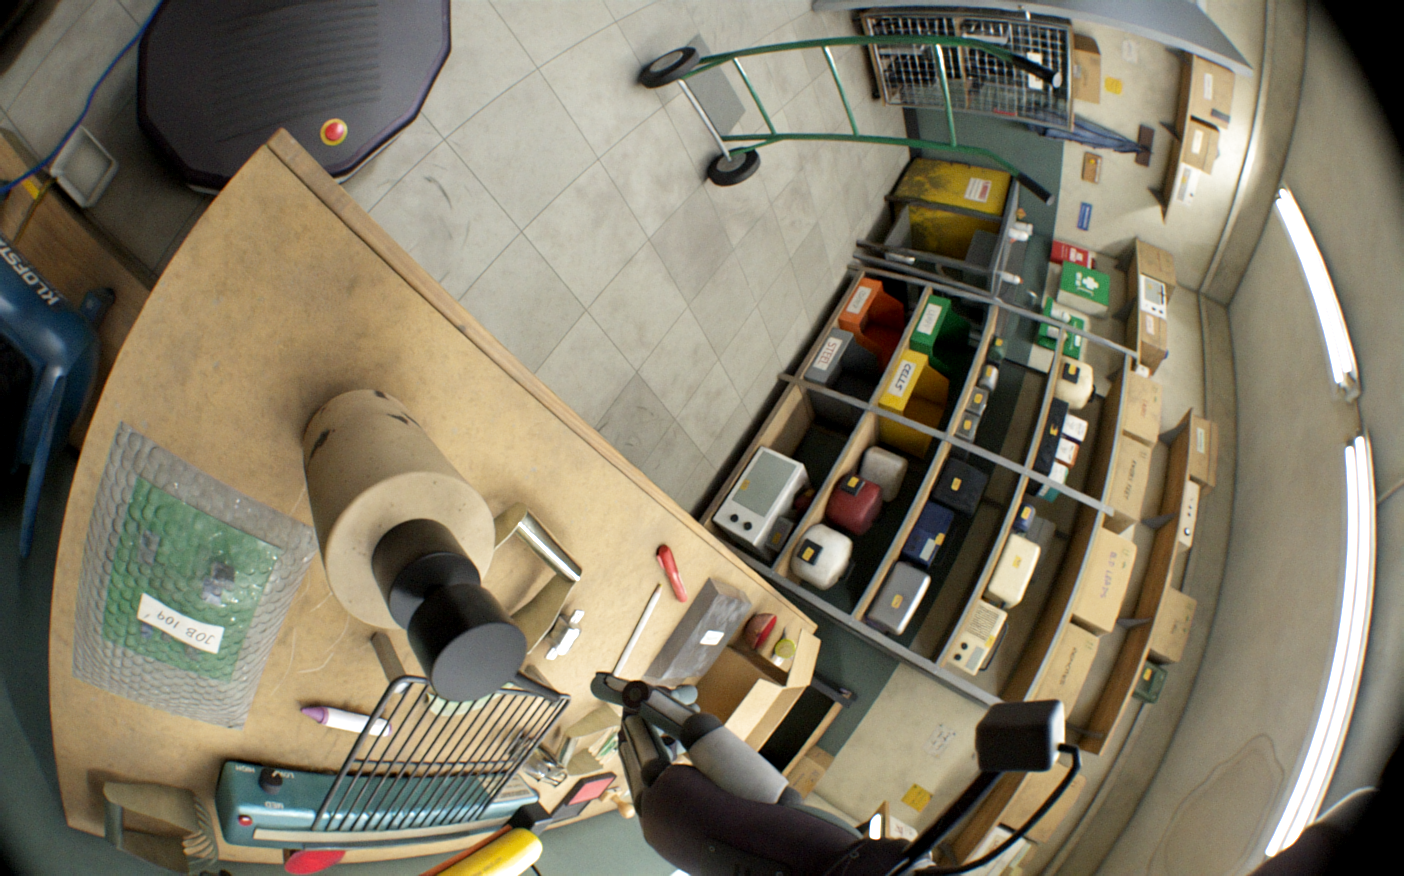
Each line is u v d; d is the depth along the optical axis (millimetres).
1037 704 88
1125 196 1626
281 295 178
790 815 133
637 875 641
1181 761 698
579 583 454
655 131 1222
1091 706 1205
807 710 1854
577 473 396
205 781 172
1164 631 1011
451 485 161
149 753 130
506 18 748
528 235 1096
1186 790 557
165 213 423
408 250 885
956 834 1224
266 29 300
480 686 124
